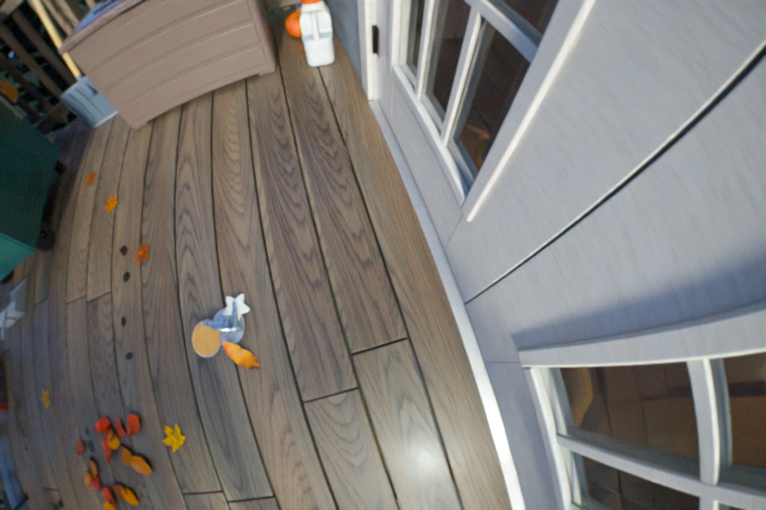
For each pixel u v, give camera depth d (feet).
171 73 2.509
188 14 1.921
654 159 0.532
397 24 1.672
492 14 0.826
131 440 2.089
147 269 2.501
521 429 1.797
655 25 0.313
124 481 1.948
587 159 0.742
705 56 0.244
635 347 0.714
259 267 2.499
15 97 1.506
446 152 1.807
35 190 2.199
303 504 2.004
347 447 2.136
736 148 0.275
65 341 2.290
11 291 2.427
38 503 1.662
